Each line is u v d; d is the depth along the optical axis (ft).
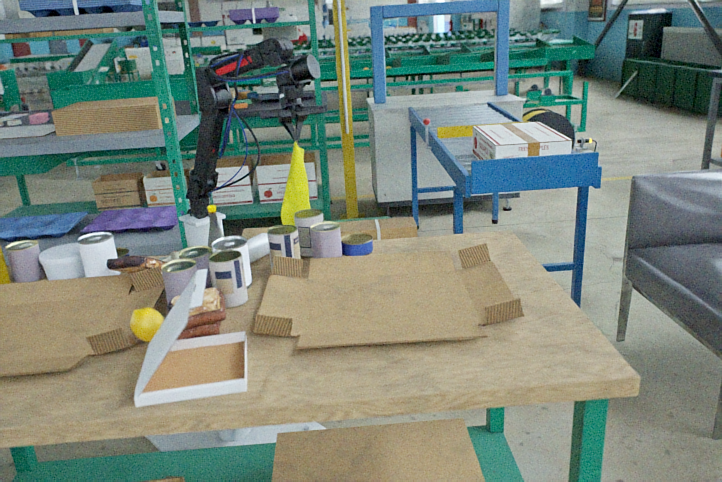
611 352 3.566
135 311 3.892
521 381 3.343
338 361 3.645
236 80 5.104
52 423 3.233
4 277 5.017
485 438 5.980
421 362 3.582
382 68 13.882
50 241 8.170
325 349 3.786
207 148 5.831
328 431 5.697
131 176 14.862
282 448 5.508
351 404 3.283
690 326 6.843
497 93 14.215
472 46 31.429
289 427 7.153
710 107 15.549
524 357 3.569
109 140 7.347
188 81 8.725
